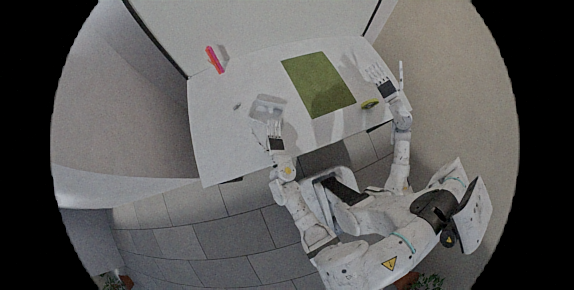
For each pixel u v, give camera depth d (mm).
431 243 129
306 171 1489
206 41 680
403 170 462
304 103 842
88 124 208
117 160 413
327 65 903
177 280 1122
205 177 758
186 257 1243
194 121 824
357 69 909
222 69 861
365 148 1537
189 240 1303
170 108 1090
